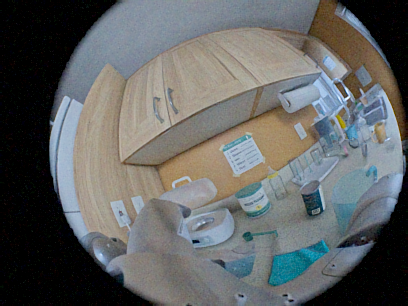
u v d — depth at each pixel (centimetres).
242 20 56.1
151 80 42.7
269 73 36.4
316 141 59.6
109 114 30.4
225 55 40.9
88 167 12.3
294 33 58.7
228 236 27.4
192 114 34.0
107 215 12.1
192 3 24.5
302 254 7.9
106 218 10.7
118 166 30.4
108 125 29.1
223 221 30.4
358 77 37.5
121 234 12.4
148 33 34.4
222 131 64.6
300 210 24.6
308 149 57.8
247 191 41.5
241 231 30.0
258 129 64.4
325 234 9.1
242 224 35.0
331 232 8.2
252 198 37.4
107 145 26.5
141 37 33.5
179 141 48.1
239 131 64.9
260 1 28.9
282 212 30.0
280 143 61.5
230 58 40.0
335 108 79.7
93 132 18.2
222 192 57.4
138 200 33.0
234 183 58.2
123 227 15.8
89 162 13.4
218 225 28.5
